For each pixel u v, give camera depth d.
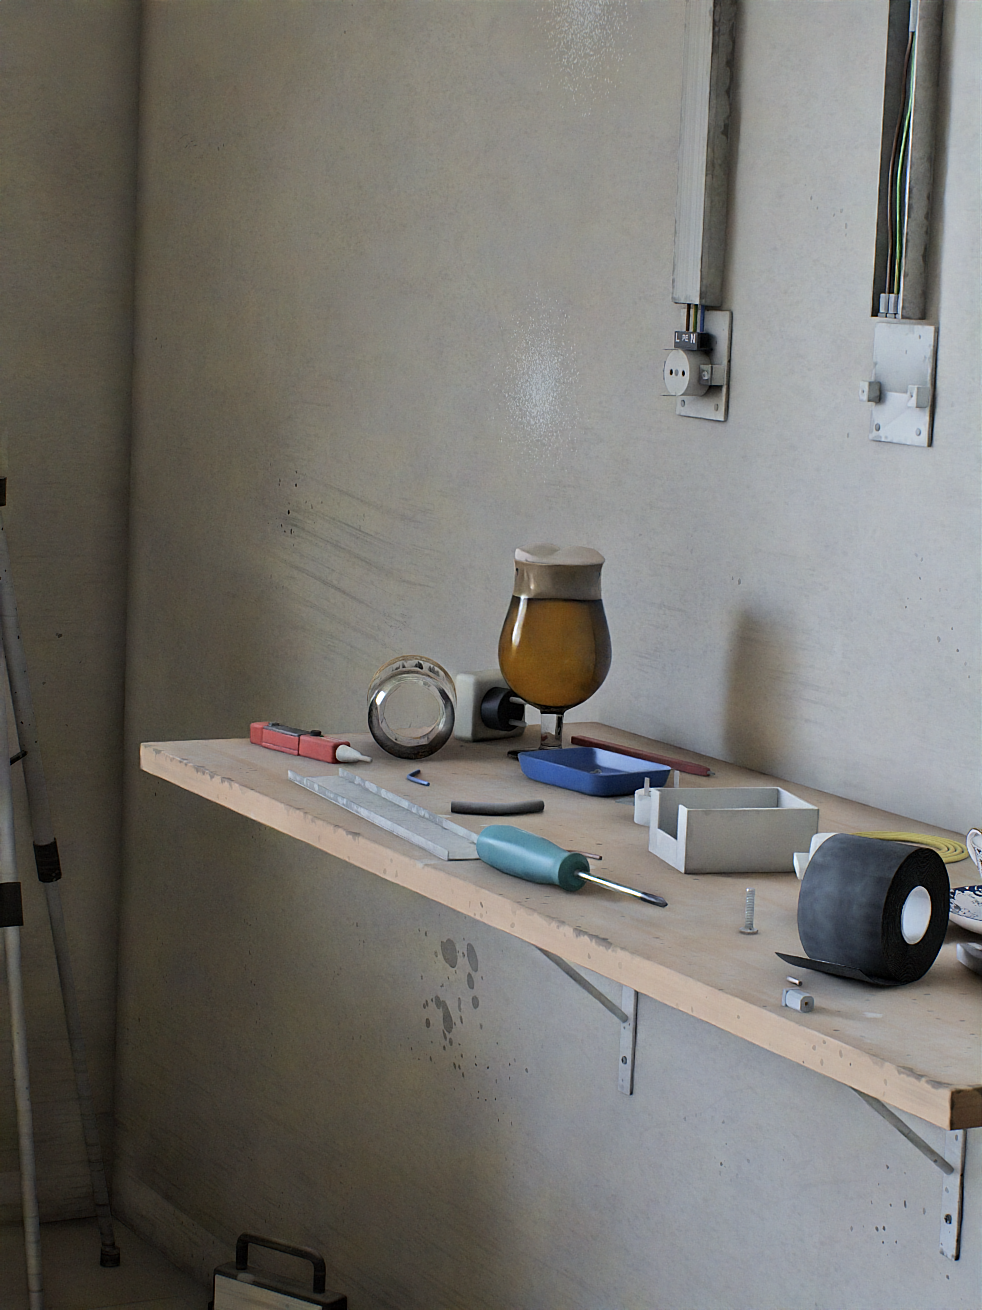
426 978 3.040
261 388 3.347
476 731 2.584
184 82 3.510
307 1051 3.291
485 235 2.891
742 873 2.092
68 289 3.619
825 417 2.410
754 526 2.503
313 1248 2.982
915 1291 2.339
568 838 2.190
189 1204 3.589
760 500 2.494
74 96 3.591
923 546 2.303
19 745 3.390
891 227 2.304
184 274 3.526
